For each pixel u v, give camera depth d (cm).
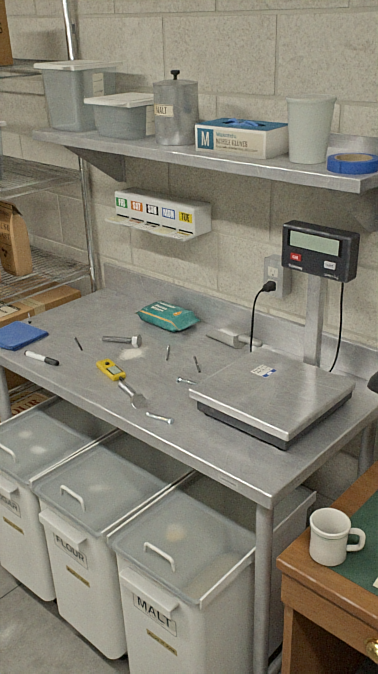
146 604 170.6
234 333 210.1
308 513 224.0
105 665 208.7
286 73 172.2
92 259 250.1
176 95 171.6
